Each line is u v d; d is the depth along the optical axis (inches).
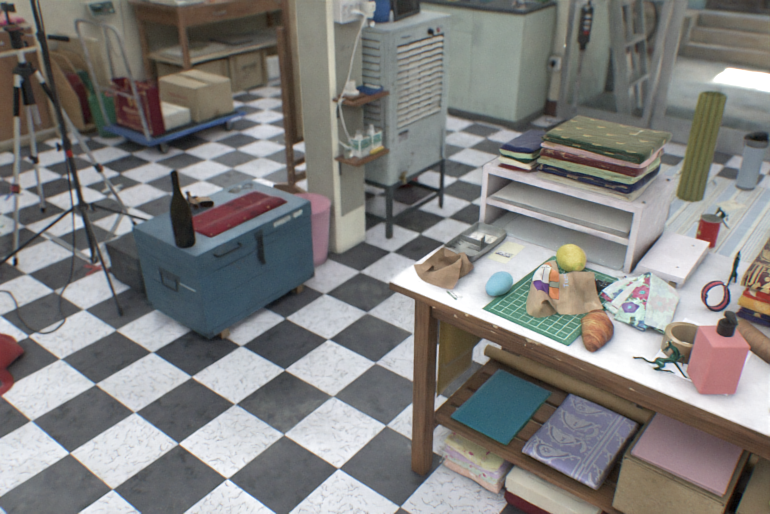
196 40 242.00
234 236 106.90
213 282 106.14
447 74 140.51
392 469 87.67
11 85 181.84
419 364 78.68
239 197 119.35
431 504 82.83
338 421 95.30
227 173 173.07
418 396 81.02
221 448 90.91
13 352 105.88
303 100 126.12
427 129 140.83
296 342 111.23
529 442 79.06
